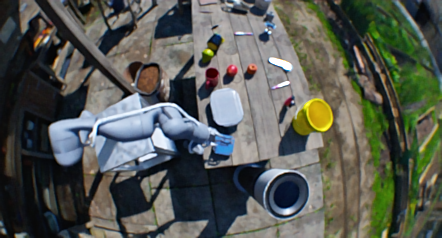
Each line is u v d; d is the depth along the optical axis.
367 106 1.862
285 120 0.923
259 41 1.083
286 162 1.611
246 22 1.138
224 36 1.081
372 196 1.474
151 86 1.302
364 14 1.838
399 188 1.372
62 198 1.269
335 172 1.589
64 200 1.266
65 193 1.303
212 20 1.129
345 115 1.804
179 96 1.764
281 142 0.892
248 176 1.068
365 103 1.862
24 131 0.958
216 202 1.473
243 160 0.850
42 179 1.095
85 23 2.156
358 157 1.650
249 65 0.958
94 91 1.750
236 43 1.067
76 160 0.260
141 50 1.942
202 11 1.151
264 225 1.412
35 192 0.827
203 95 0.944
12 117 0.665
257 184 0.784
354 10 2.045
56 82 1.732
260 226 1.408
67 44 1.660
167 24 2.091
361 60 2.134
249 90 0.966
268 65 1.025
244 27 1.119
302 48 2.070
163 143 1.395
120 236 1.138
